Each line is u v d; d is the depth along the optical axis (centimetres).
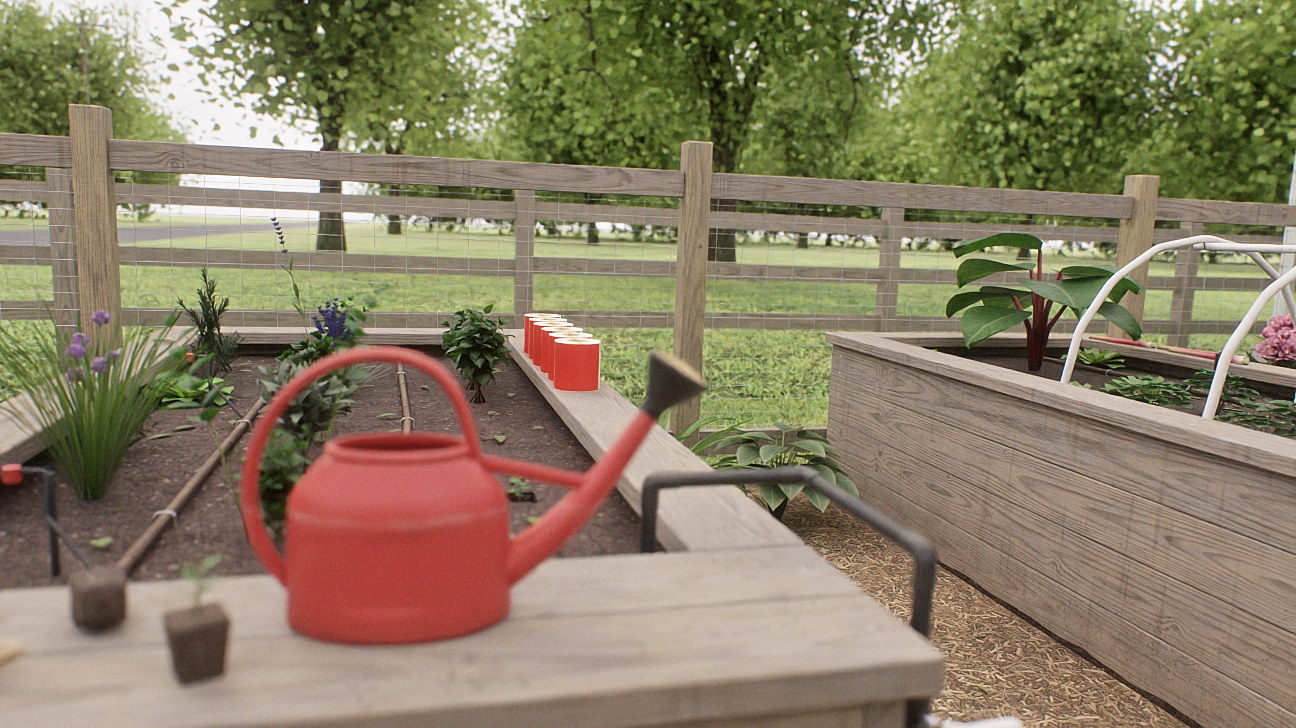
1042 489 227.3
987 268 323.0
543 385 209.3
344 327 244.3
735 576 94.8
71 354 133.1
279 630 78.5
